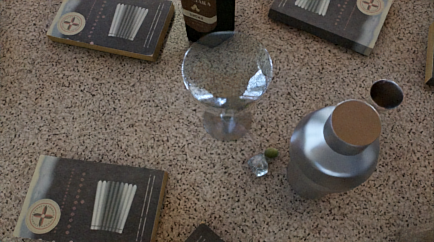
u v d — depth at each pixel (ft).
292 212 1.672
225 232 1.641
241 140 1.800
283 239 1.629
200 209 1.679
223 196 1.700
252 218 1.663
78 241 1.567
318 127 1.235
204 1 1.643
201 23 1.806
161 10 2.007
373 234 1.635
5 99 1.889
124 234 1.576
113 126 1.831
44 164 1.691
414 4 2.097
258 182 1.723
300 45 1.999
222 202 1.690
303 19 1.980
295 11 2.000
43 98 1.889
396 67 1.946
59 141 1.803
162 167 1.752
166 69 1.948
